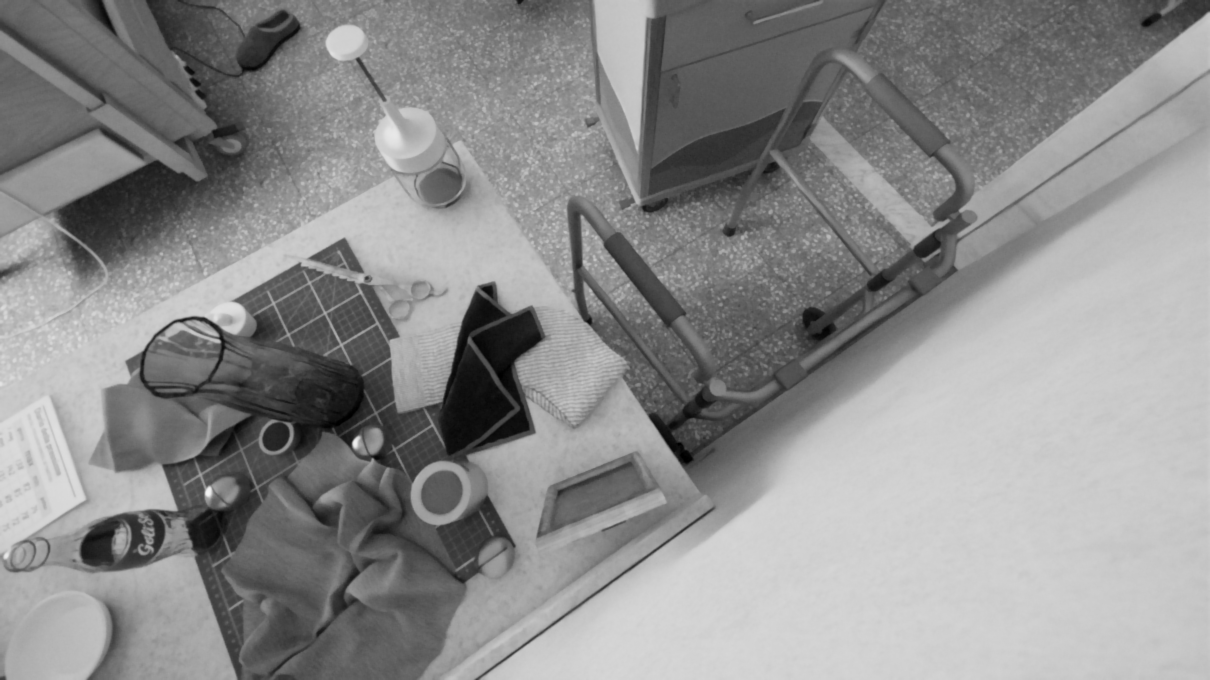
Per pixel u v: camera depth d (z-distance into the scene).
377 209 0.648
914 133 0.769
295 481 0.540
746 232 1.608
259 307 0.608
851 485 0.286
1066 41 1.800
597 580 0.459
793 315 1.516
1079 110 1.707
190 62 1.917
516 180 1.700
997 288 0.636
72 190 1.394
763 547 0.283
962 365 0.381
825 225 1.606
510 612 0.498
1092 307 0.308
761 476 0.479
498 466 0.542
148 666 0.494
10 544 0.531
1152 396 0.171
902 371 0.519
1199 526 0.110
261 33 1.849
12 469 0.556
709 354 0.676
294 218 1.684
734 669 0.180
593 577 0.461
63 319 1.598
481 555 0.491
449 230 0.635
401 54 1.892
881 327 1.312
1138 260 0.340
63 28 1.140
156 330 0.606
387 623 0.494
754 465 0.564
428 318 0.599
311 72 1.880
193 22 1.981
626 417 0.554
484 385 0.552
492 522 0.522
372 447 0.528
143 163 1.443
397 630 0.492
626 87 1.232
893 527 0.204
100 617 0.505
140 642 0.501
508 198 1.679
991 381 0.299
